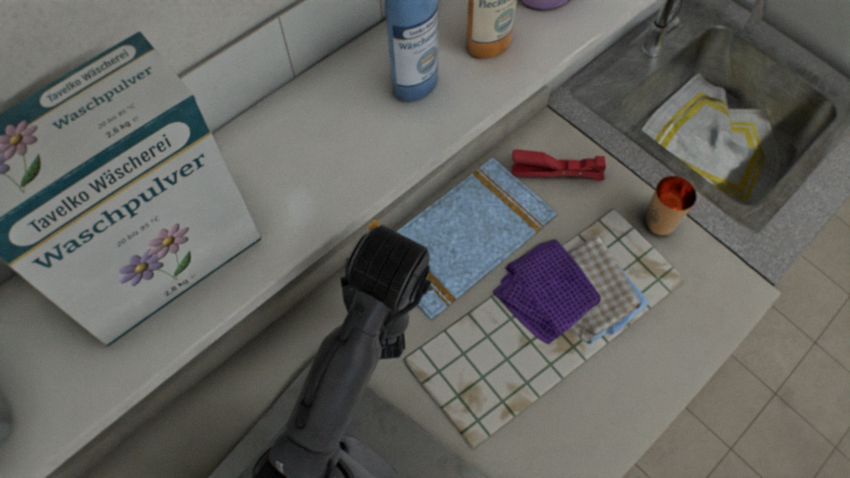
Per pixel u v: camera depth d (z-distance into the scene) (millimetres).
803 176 1357
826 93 1468
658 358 1181
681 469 1946
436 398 1152
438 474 1080
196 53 720
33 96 530
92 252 566
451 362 1183
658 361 1178
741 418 2013
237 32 742
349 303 1005
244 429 1134
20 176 491
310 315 1232
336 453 751
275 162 784
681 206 1270
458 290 1246
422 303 1235
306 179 772
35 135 510
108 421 653
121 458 1110
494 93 828
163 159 549
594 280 1234
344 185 767
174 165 563
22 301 704
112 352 675
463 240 1296
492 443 1117
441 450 1098
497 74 843
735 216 1313
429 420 1137
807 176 1358
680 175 1361
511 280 1245
